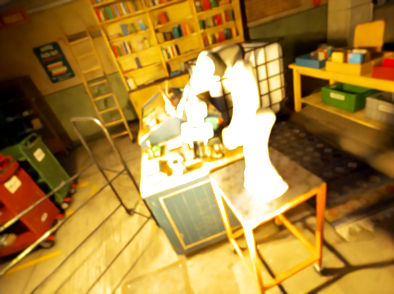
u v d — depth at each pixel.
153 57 4.434
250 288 1.421
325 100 2.881
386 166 1.974
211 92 2.804
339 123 2.775
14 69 3.980
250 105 0.869
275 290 1.371
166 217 1.457
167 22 4.207
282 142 2.755
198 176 1.346
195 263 1.677
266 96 3.017
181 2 4.110
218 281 1.514
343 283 1.304
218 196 1.345
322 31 5.035
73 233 2.365
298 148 2.557
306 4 4.675
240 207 0.998
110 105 4.676
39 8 3.643
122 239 2.095
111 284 1.718
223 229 1.655
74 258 2.055
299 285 1.359
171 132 1.861
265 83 2.925
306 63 2.730
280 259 1.526
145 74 4.547
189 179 1.340
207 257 1.692
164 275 1.659
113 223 2.327
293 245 1.586
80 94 4.436
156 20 4.149
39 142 2.675
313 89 3.941
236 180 1.167
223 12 4.122
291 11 4.626
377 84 1.986
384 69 1.826
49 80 4.192
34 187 2.294
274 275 1.448
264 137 0.972
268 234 1.717
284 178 1.080
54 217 2.434
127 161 3.506
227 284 1.481
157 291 1.569
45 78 4.161
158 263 1.765
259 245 1.659
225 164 1.353
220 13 4.219
